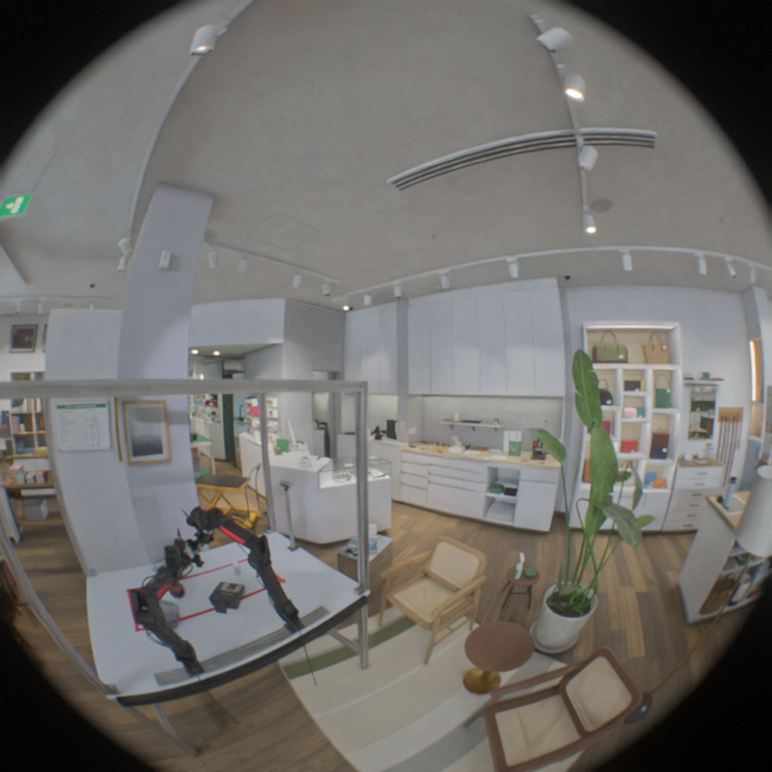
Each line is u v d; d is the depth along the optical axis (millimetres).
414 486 3868
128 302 1046
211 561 1195
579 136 653
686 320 1758
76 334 1009
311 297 3941
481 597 1791
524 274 2773
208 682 414
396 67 540
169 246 1189
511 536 2746
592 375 1358
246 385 715
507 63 392
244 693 755
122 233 1358
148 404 1174
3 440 1213
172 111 512
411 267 2898
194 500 1383
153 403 1194
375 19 254
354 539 2168
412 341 4007
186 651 443
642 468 2072
